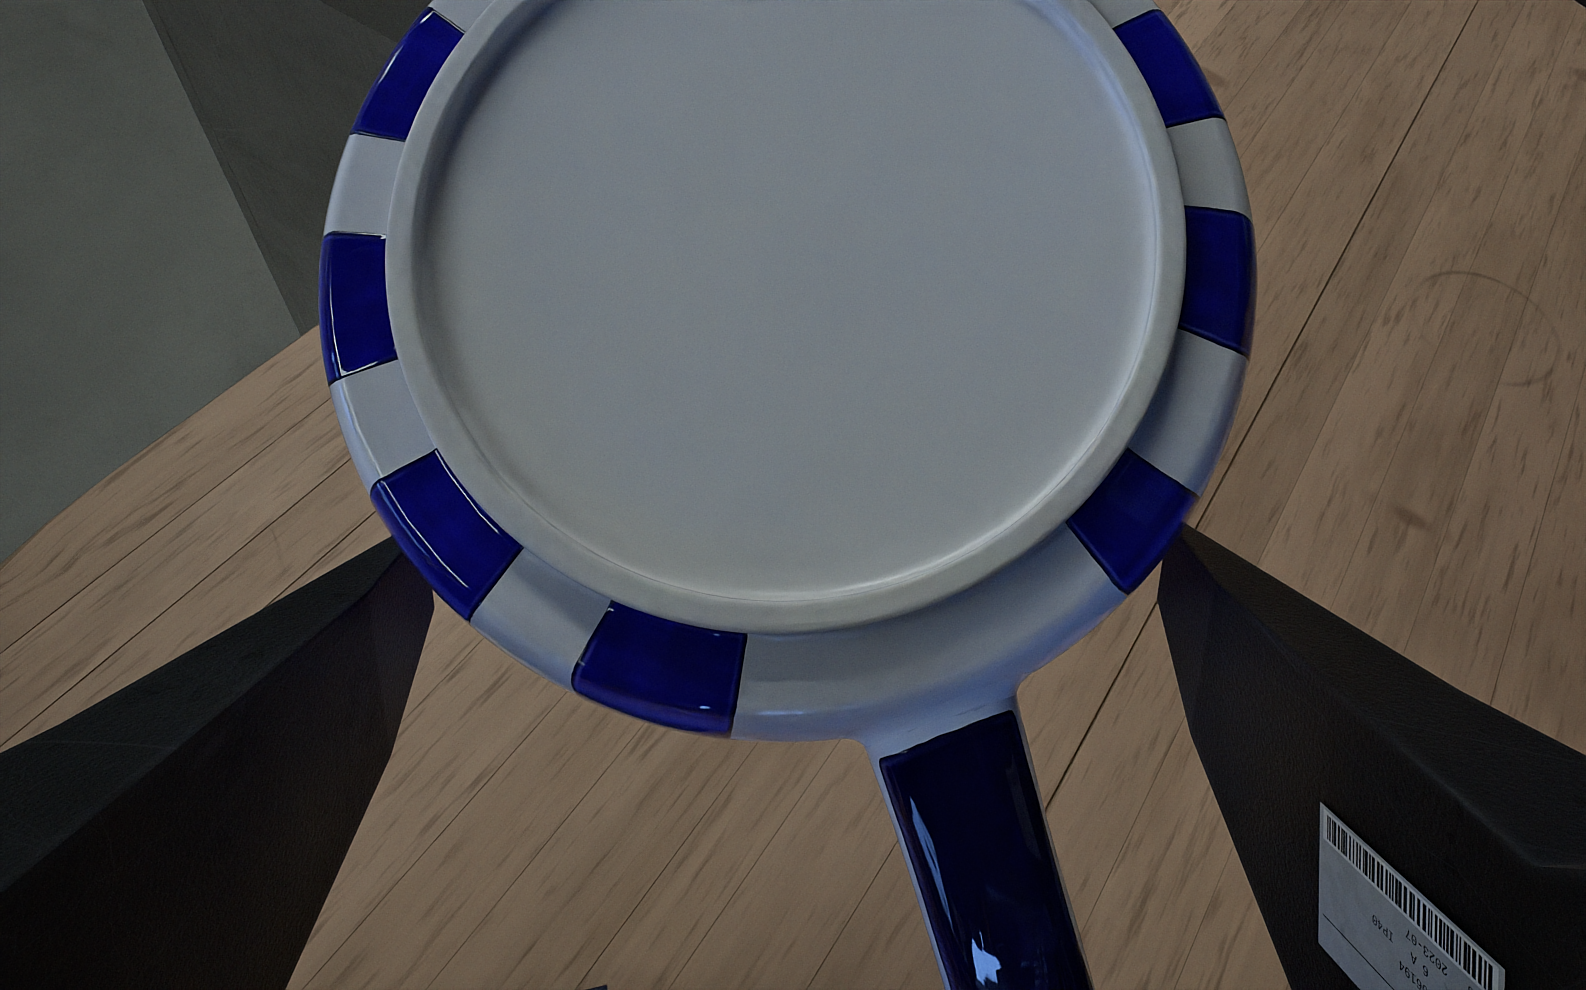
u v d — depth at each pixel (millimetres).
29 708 306
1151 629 356
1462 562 385
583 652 96
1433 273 476
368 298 103
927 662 97
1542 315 467
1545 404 435
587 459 99
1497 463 414
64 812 71
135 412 1345
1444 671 357
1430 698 90
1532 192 519
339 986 272
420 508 98
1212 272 107
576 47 110
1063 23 112
